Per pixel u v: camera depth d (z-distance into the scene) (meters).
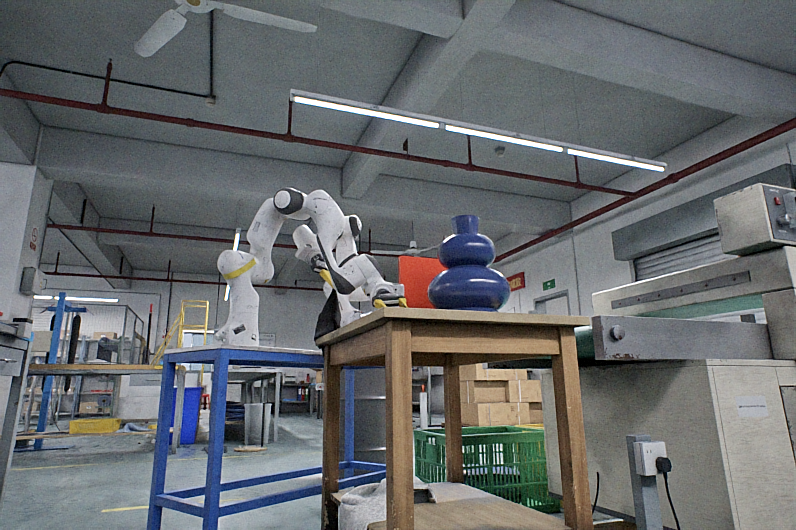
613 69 3.987
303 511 2.323
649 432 1.626
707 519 1.421
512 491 2.275
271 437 5.991
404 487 1.083
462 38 3.616
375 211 6.928
